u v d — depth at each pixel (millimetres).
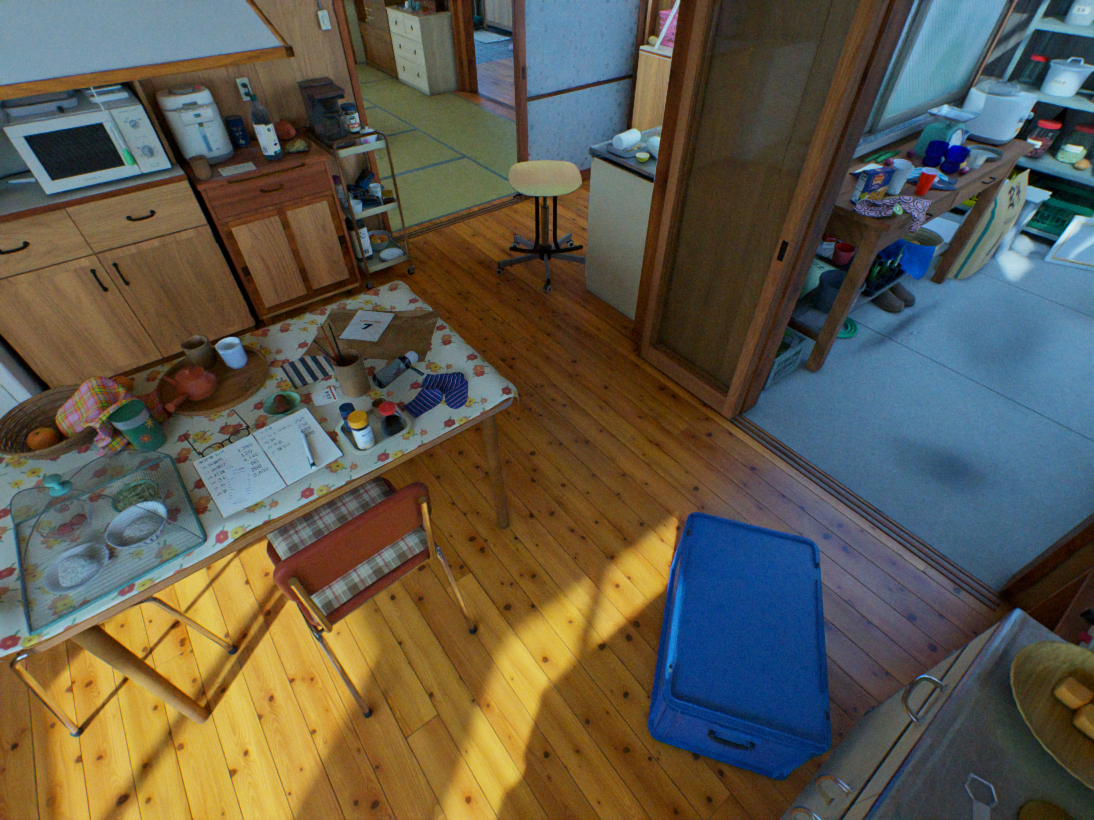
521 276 3310
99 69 738
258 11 818
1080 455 2300
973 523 2059
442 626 1776
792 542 1641
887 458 2287
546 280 3160
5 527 1228
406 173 4434
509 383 1577
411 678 1661
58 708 1456
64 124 2015
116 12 736
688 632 1446
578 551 1972
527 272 3343
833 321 2475
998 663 929
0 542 1200
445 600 1839
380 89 6138
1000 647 946
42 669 1679
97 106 2089
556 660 1700
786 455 2293
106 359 2500
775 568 1579
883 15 1395
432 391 1532
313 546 1093
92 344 2431
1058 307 3081
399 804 1437
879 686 1647
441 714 1591
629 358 2756
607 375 2661
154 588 1142
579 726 1569
